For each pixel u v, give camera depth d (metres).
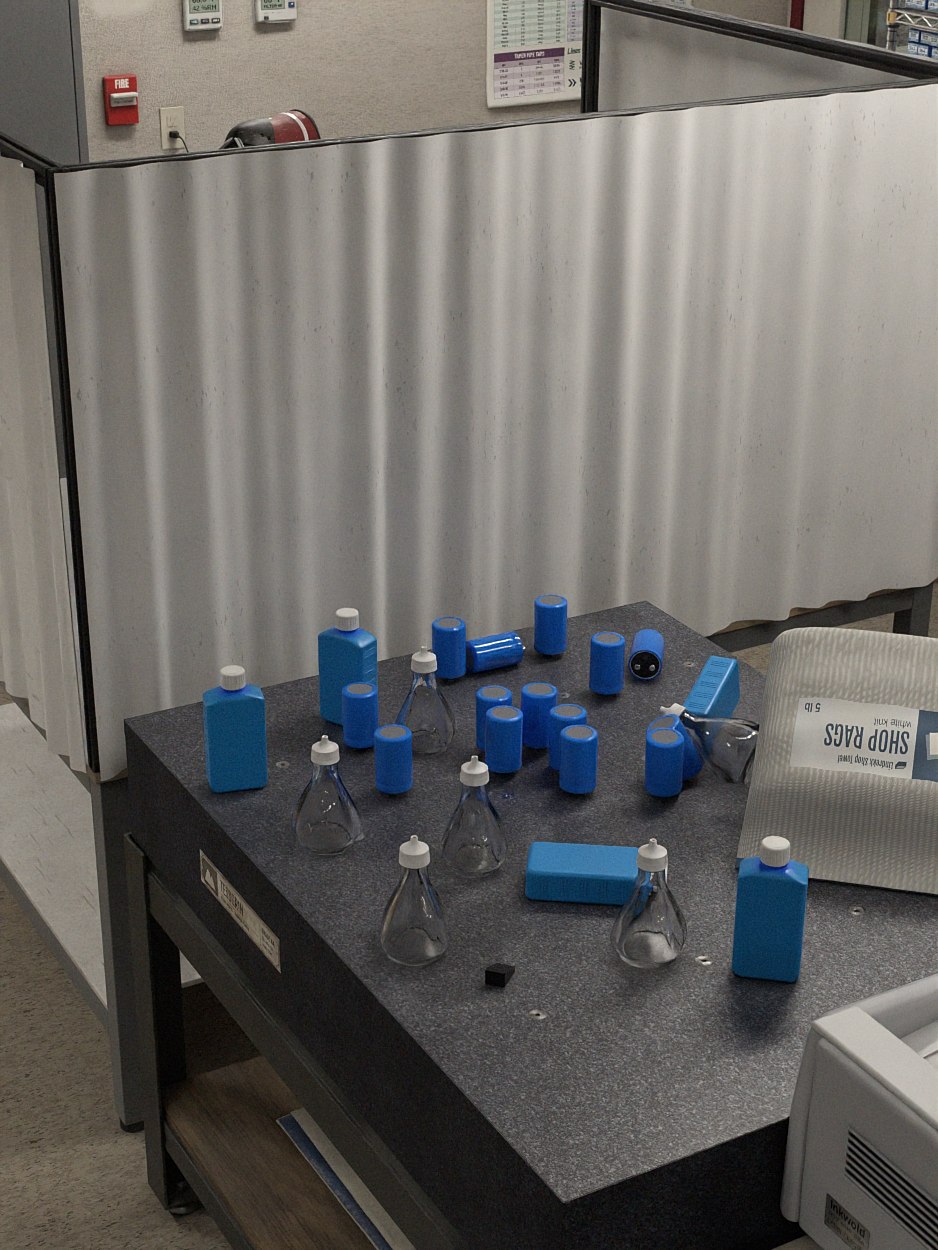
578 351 3.386
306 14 5.888
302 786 2.860
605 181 3.301
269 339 3.105
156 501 3.098
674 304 3.447
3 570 3.407
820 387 3.687
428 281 3.198
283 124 4.107
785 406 3.643
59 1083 3.685
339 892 2.609
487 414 3.336
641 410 3.503
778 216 3.496
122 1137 3.549
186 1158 3.193
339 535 3.295
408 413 3.272
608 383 3.439
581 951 2.491
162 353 3.028
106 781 3.265
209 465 3.117
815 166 3.483
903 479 3.857
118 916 3.381
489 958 2.475
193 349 3.039
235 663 3.281
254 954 2.742
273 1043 2.736
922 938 2.523
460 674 3.155
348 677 2.981
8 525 3.366
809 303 3.583
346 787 2.858
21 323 3.033
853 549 3.853
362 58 6.022
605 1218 2.117
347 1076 2.532
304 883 2.628
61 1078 3.698
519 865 2.672
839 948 2.501
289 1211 3.049
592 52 4.694
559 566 3.518
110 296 2.956
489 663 3.176
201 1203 3.396
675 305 3.450
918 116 3.559
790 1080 2.263
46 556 3.172
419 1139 2.372
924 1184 2.000
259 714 2.804
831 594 3.884
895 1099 2.026
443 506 3.379
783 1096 2.237
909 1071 2.056
